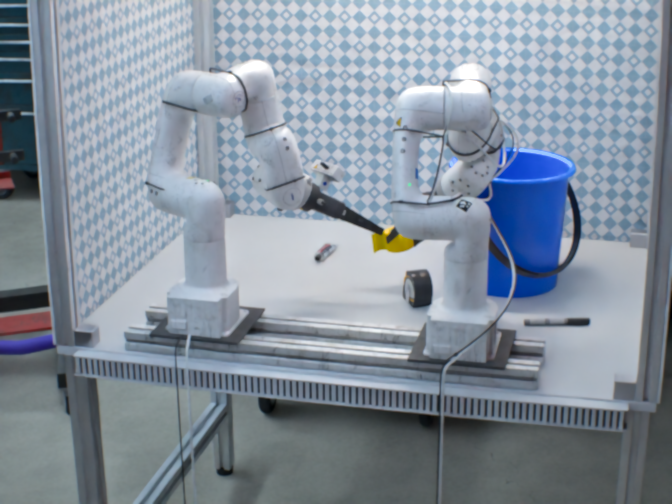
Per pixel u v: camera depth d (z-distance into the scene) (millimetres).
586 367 2404
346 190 3221
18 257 5236
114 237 2772
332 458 3615
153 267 2945
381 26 3063
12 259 5214
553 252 2744
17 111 4198
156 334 2457
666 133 2102
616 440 3684
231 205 3285
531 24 2971
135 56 2803
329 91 3148
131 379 2471
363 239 3118
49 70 2335
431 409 2335
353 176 3204
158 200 2462
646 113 2970
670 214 2136
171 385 2451
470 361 2326
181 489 3452
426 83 3081
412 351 2372
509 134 3071
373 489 3447
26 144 5823
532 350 2410
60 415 3873
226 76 2401
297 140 3210
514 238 2692
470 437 3724
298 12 3102
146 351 2491
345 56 3109
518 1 2961
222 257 2456
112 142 2721
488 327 2315
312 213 3264
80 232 2600
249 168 3267
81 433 2605
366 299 2747
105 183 2703
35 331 4104
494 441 3698
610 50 2944
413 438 3724
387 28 3061
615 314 2650
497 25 2992
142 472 3540
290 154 2481
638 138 2994
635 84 2955
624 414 2243
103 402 3959
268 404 3831
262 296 2769
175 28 3022
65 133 2406
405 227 2303
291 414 3880
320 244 3086
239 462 3596
